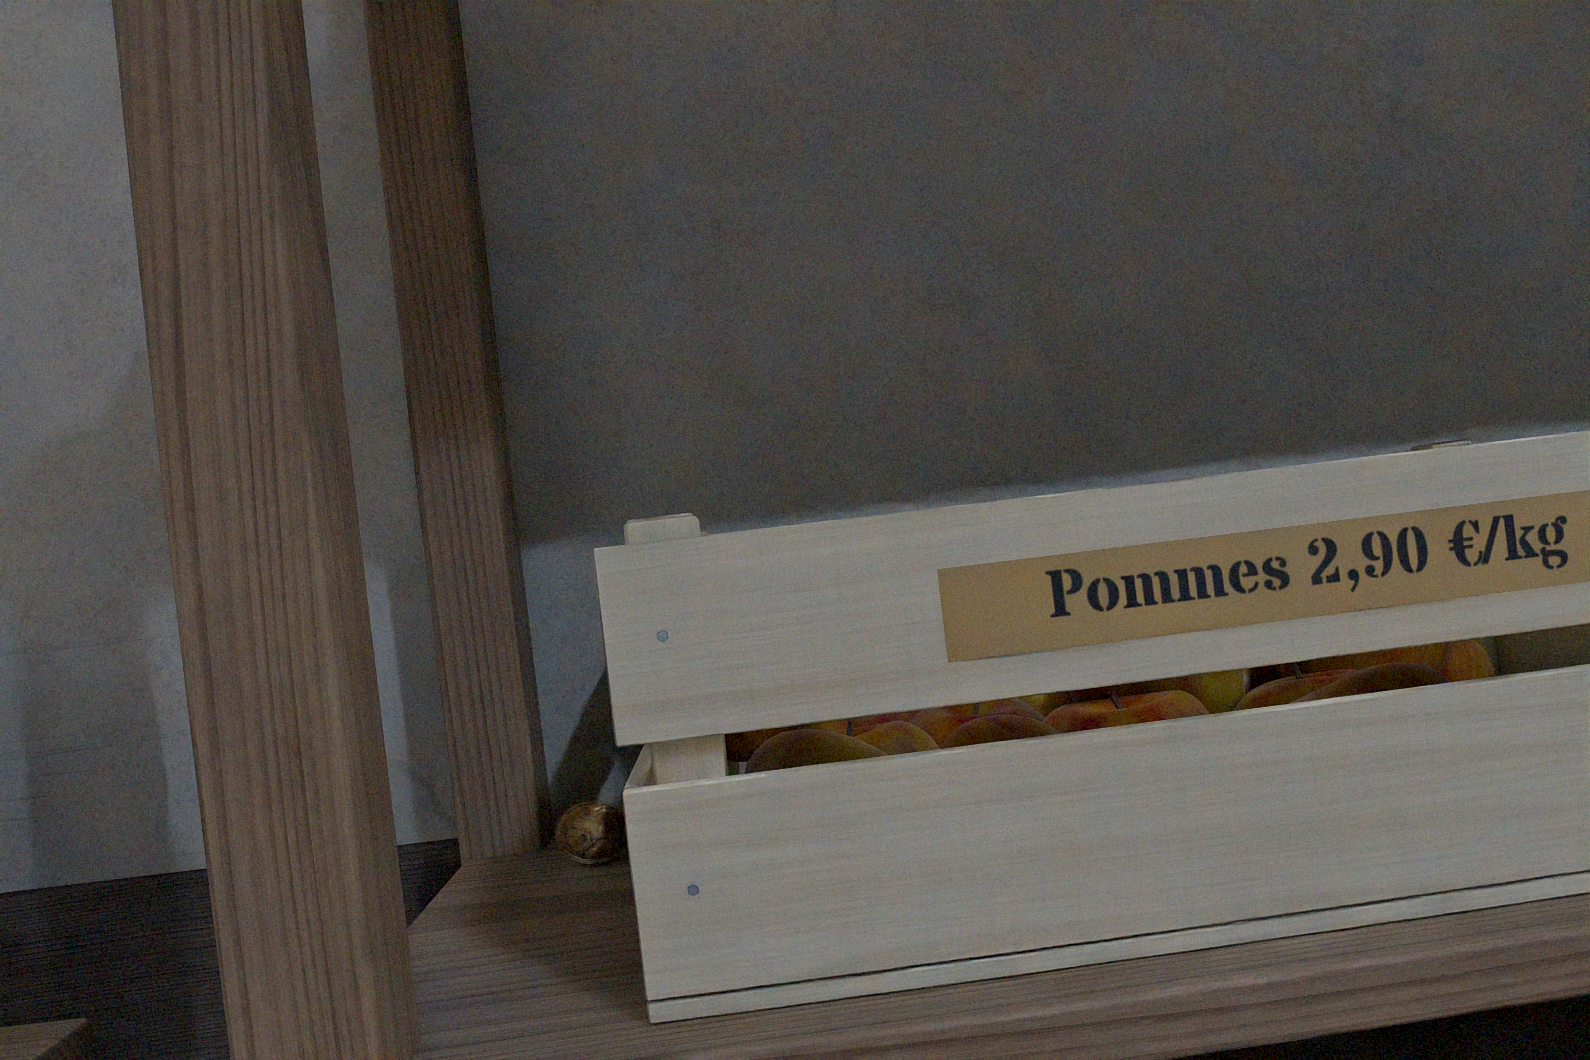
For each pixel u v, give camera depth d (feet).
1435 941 1.298
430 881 2.461
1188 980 1.279
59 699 2.438
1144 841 1.358
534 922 1.791
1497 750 1.374
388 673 2.464
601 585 1.340
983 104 2.526
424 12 2.273
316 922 1.226
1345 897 1.365
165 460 1.227
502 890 2.000
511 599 2.269
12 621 2.437
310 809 1.228
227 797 1.225
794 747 1.452
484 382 2.270
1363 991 1.268
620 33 2.500
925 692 1.351
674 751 1.363
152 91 1.232
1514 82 2.569
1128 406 2.528
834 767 1.347
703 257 2.499
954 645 1.352
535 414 2.482
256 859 1.225
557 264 2.488
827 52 2.515
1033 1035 1.255
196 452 1.229
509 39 2.491
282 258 1.238
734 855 1.341
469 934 1.768
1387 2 2.561
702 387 2.496
